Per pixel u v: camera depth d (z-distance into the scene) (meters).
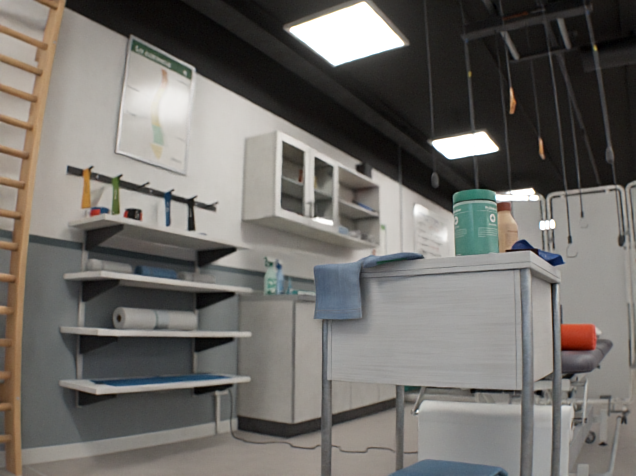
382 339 1.129
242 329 3.420
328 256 4.481
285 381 3.164
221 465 2.419
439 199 6.996
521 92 4.509
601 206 3.557
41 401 2.229
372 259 1.129
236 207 3.540
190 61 3.264
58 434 2.278
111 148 2.711
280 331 3.241
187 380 2.595
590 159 6.252
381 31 3.153
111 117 2.721
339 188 4.707
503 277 1.000
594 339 1.758
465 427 1.582
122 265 2.563
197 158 3.263
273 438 3.091
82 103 2.566
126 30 2.831
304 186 3.733
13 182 2.088
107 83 2.707
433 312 1.072
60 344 2.356
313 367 3.310
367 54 3.437
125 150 2.781
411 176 6.220
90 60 2.616
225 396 3.281
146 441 2.705
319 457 2.635
